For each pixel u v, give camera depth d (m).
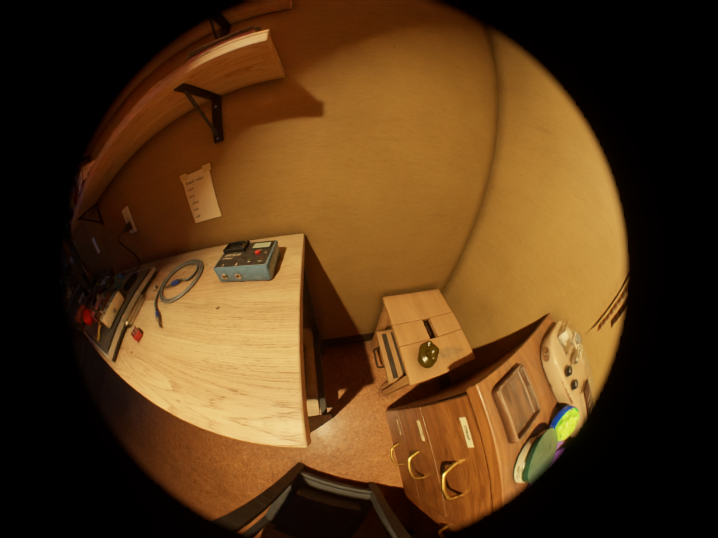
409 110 0.255
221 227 0.384
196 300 0.251
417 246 0.549
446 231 0.522
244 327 0.221
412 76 0.182
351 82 0.203
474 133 0.278
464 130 0.278
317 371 0.599
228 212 0.362
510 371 0.137
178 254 0.385
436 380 0.745
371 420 0.609
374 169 0.361
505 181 0.317
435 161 0.352
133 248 0.292
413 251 0.561
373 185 0.390
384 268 0.593
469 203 0.451
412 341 0.522
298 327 0.230
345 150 0.322
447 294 0.743
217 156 0.258
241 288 0.284
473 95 0.184
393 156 0.341
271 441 0.103
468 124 0.261
